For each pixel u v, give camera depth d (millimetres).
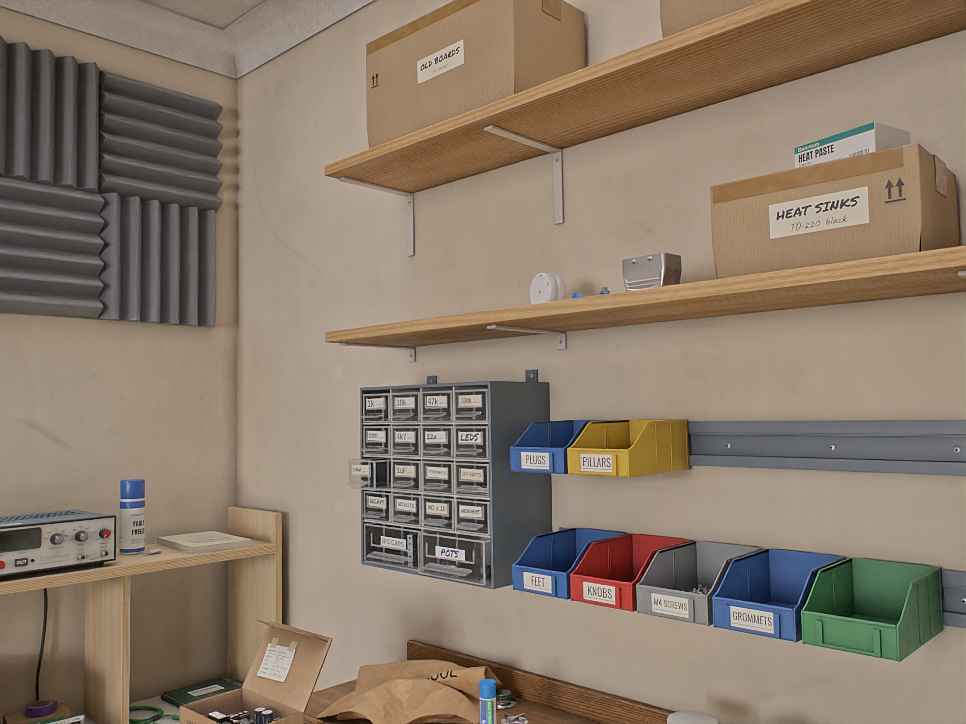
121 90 1976
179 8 2000
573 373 1400
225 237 2179
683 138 1266
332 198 1905
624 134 1342
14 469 1787
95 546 1657
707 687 1210
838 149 948
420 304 1680
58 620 1835
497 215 1536
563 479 1408
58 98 1876
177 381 2063
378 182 1618
